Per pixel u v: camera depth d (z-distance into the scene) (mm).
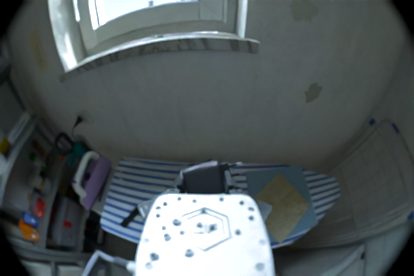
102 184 430
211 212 93
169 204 100
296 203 384
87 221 747
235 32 296
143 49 215
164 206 97
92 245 605
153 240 62
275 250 783
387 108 177
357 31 101
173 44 213
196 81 311
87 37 239
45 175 369
